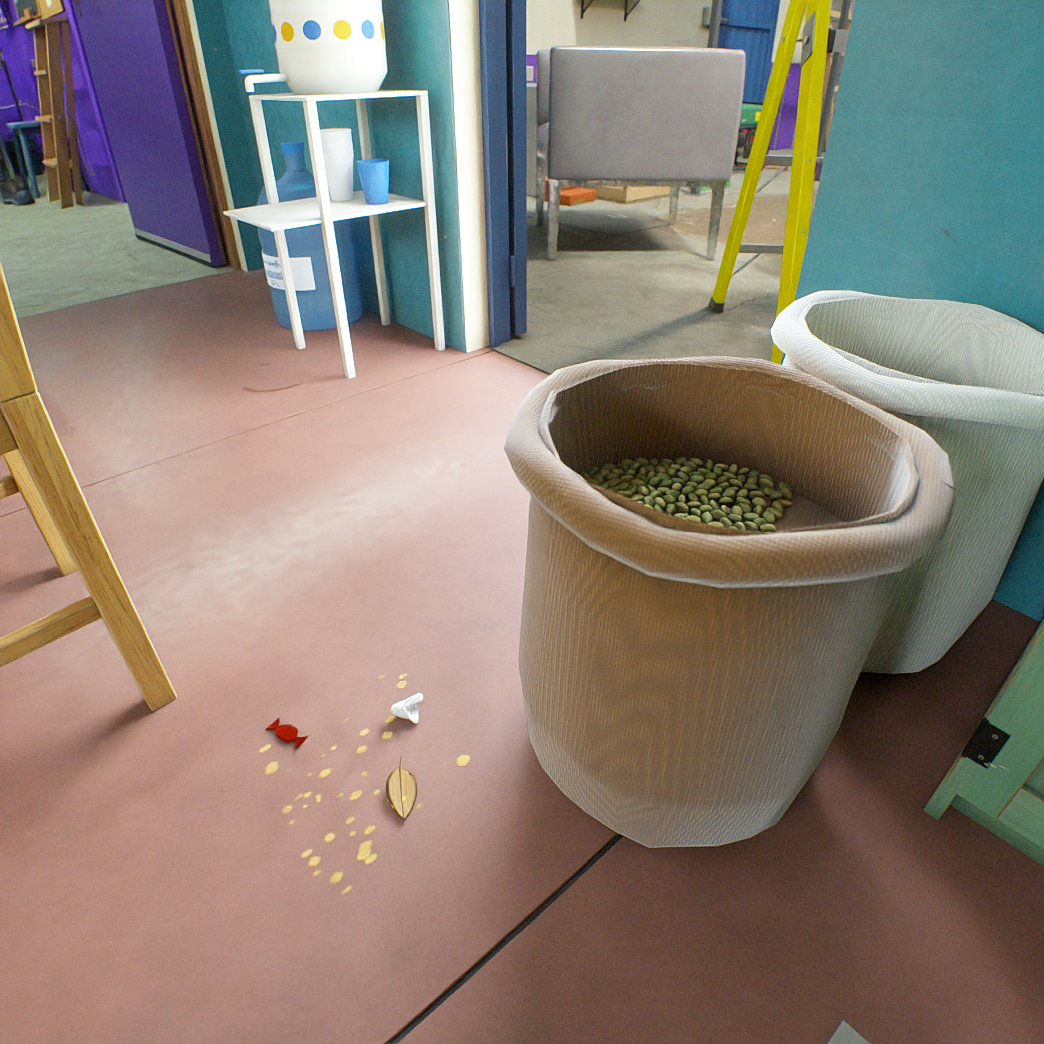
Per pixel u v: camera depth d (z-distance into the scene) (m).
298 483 1.262
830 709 0.556
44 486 0.625
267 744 0.786
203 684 0.860
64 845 0.675
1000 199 0.789
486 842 0.689
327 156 1.559
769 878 0.655
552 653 0.586
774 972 0.584
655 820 0.613
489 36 1.411
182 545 1.104
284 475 1.286
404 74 1.530
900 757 0.769
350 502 1.209
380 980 0.580
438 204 1.631
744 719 0.518
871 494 0.589
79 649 0.908
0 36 4.791
